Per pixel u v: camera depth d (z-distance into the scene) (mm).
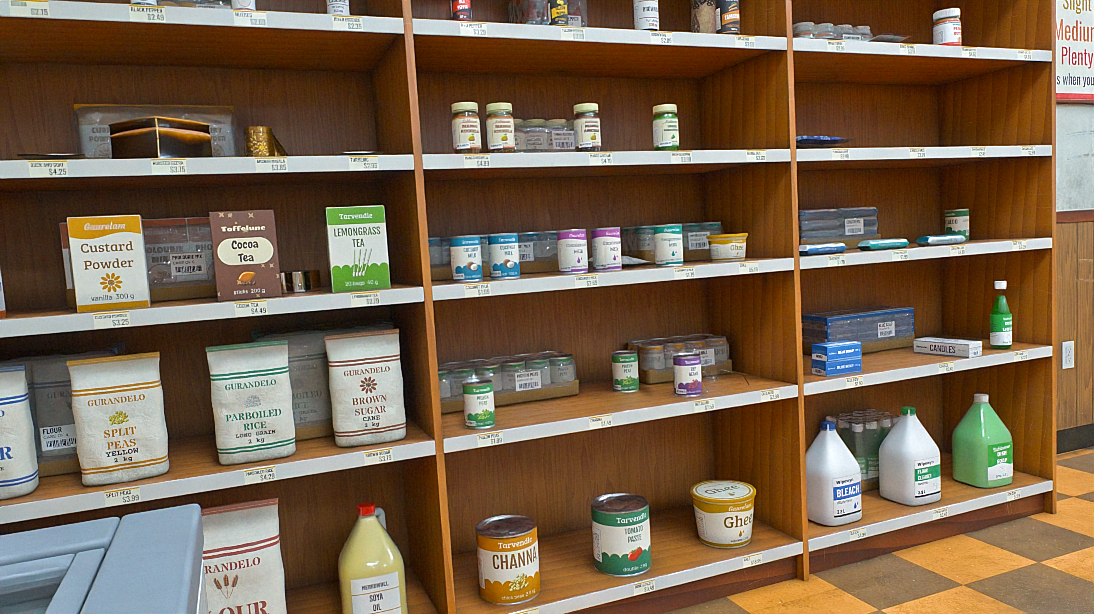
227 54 1852
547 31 1840
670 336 2518
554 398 2199
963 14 2759
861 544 2346
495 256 1879
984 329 2794
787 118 2123
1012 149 2440
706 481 2350
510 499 2344
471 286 1808
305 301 1672
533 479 2368
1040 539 2425
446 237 2062
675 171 2398
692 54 2145
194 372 1996
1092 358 3317
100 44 1707
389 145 1978
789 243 2161
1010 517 2584
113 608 365
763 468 2363
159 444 1628
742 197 2339
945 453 2980
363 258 1750
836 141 2250
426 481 1927
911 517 2375
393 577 1820
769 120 2193
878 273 2830
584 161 1896
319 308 1684
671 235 2045
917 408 2942
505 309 2301
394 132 1907
